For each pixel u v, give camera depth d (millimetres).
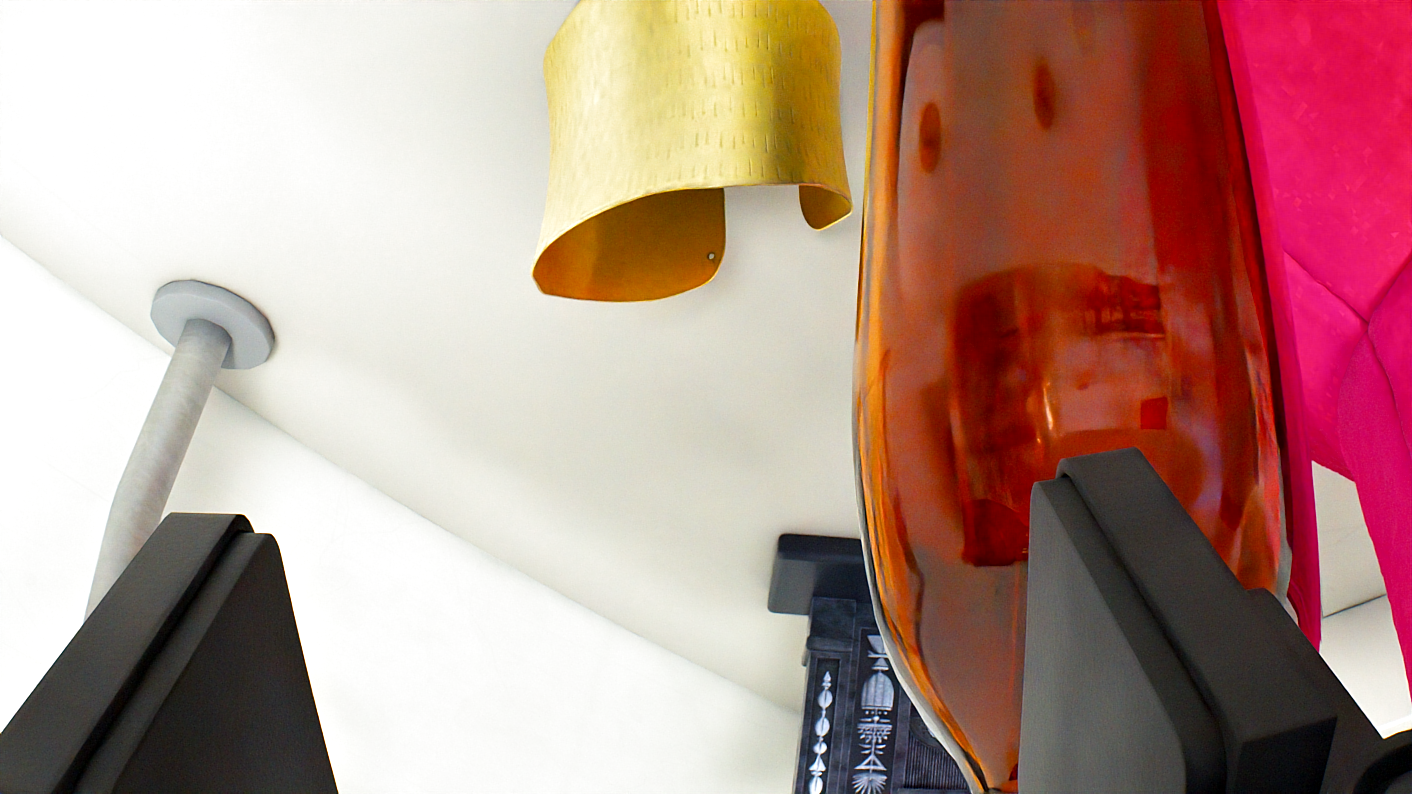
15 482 372
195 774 70
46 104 357
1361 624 457
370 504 470
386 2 315
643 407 409
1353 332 266
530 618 497
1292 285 278
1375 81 247
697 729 529
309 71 333
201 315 401
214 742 74
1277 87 266
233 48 332
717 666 540
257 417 452
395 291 387
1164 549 75
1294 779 54
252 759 80
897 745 423
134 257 397
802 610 473
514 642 486
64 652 71
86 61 343
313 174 358
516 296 380
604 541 472
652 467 432
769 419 405
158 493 358
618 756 492
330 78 334
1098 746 72
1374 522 258
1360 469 268
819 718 431
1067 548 81
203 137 355
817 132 277
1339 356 273
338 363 417
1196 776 55
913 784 414
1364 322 263
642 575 487
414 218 364
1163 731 60
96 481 394
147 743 64
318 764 93
